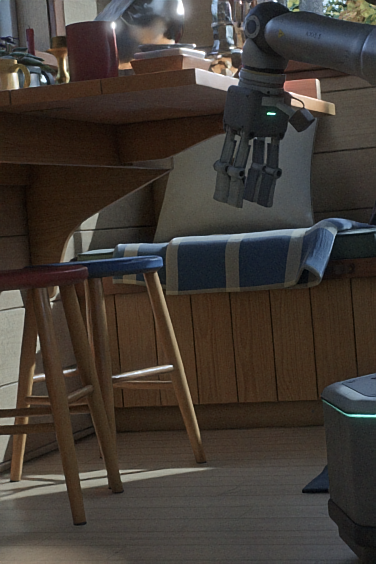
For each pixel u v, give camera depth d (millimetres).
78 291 3498
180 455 3119
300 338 3343
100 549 2247
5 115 2376
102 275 2824
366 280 3283
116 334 3494
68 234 3247
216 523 2372
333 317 3314
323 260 3227
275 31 1871
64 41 2657
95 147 2743
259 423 3451
